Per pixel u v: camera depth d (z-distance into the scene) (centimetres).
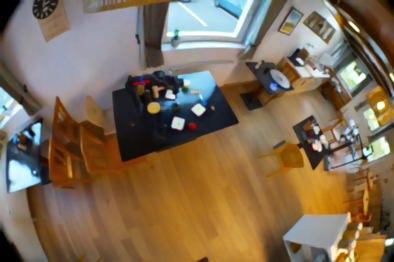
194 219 151.9
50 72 67.6
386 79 90.0
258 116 248.8
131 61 124.9
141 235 126.4
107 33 81.2
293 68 210.9
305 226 141.4
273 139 234.8
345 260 49.0
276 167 211.4
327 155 263.2
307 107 317.6
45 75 64.6
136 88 86.7
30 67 42.1
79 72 95.3
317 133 166.6
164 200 154.2
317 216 142.9
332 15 120.7
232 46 164.8
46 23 28.0
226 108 141.4
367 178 193.6
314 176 224.4
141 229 130.1
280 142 234.8
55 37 46.5
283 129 252.6
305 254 131.5
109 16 67.8
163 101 127.4
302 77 211.9
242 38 172.8
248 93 267.2
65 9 33.8
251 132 228.7
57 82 82.9
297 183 207.7
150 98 121.1
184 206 156.7
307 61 220.4
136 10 76.5
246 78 264.6
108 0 19.0
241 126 228.9
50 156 64.4
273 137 236.7
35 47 34.4
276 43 185.9
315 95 370.8
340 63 326.3
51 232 71.0
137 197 146.9
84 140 83.6
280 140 238.3
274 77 192.2
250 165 202.0
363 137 309.2
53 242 63.3
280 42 185.6
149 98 119.4
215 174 184.2
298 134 154.6
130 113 114.1
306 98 337.4
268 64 210.8
